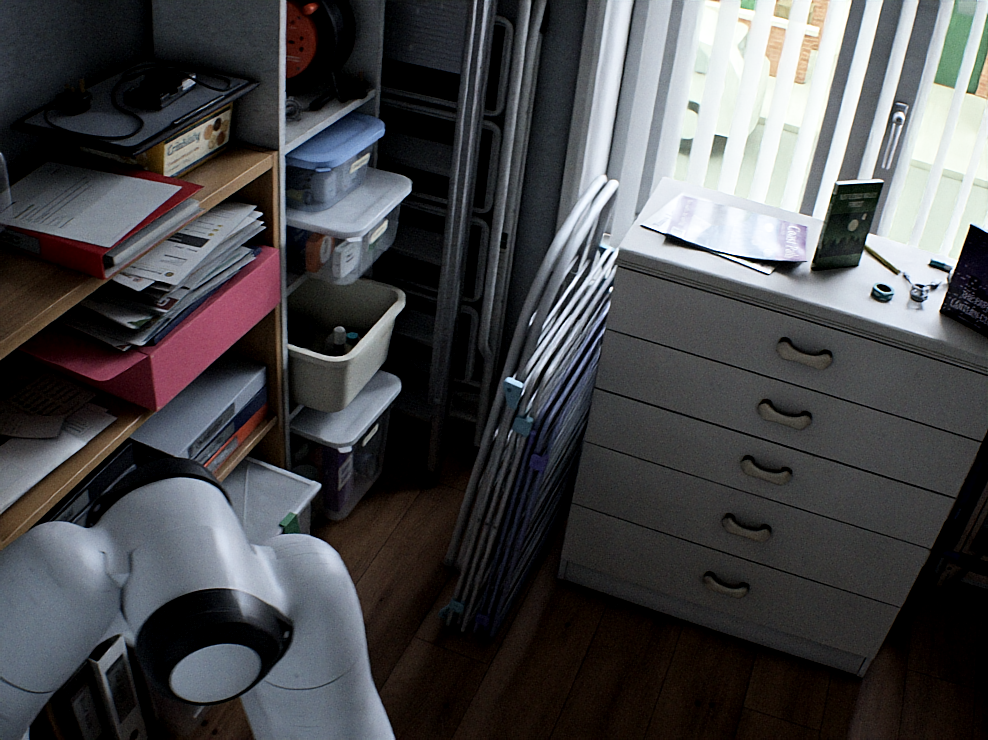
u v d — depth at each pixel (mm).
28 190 1496
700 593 2260
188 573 710
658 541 2227
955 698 2203
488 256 2380
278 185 1832
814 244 1998
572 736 2068
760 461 2019
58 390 1635
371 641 2229
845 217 1852
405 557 2454
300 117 1923
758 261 1900
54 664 697
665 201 2085
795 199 2362
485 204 2401
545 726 2084
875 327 1775
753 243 1957
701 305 1892
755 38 2162
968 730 2124
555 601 2382
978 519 2359
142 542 738
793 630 2214
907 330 1758
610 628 2327
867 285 1880
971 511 2368
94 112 1537
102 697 1667
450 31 2072
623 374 2037
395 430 2849
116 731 1721
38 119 1502
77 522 1544
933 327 1776
